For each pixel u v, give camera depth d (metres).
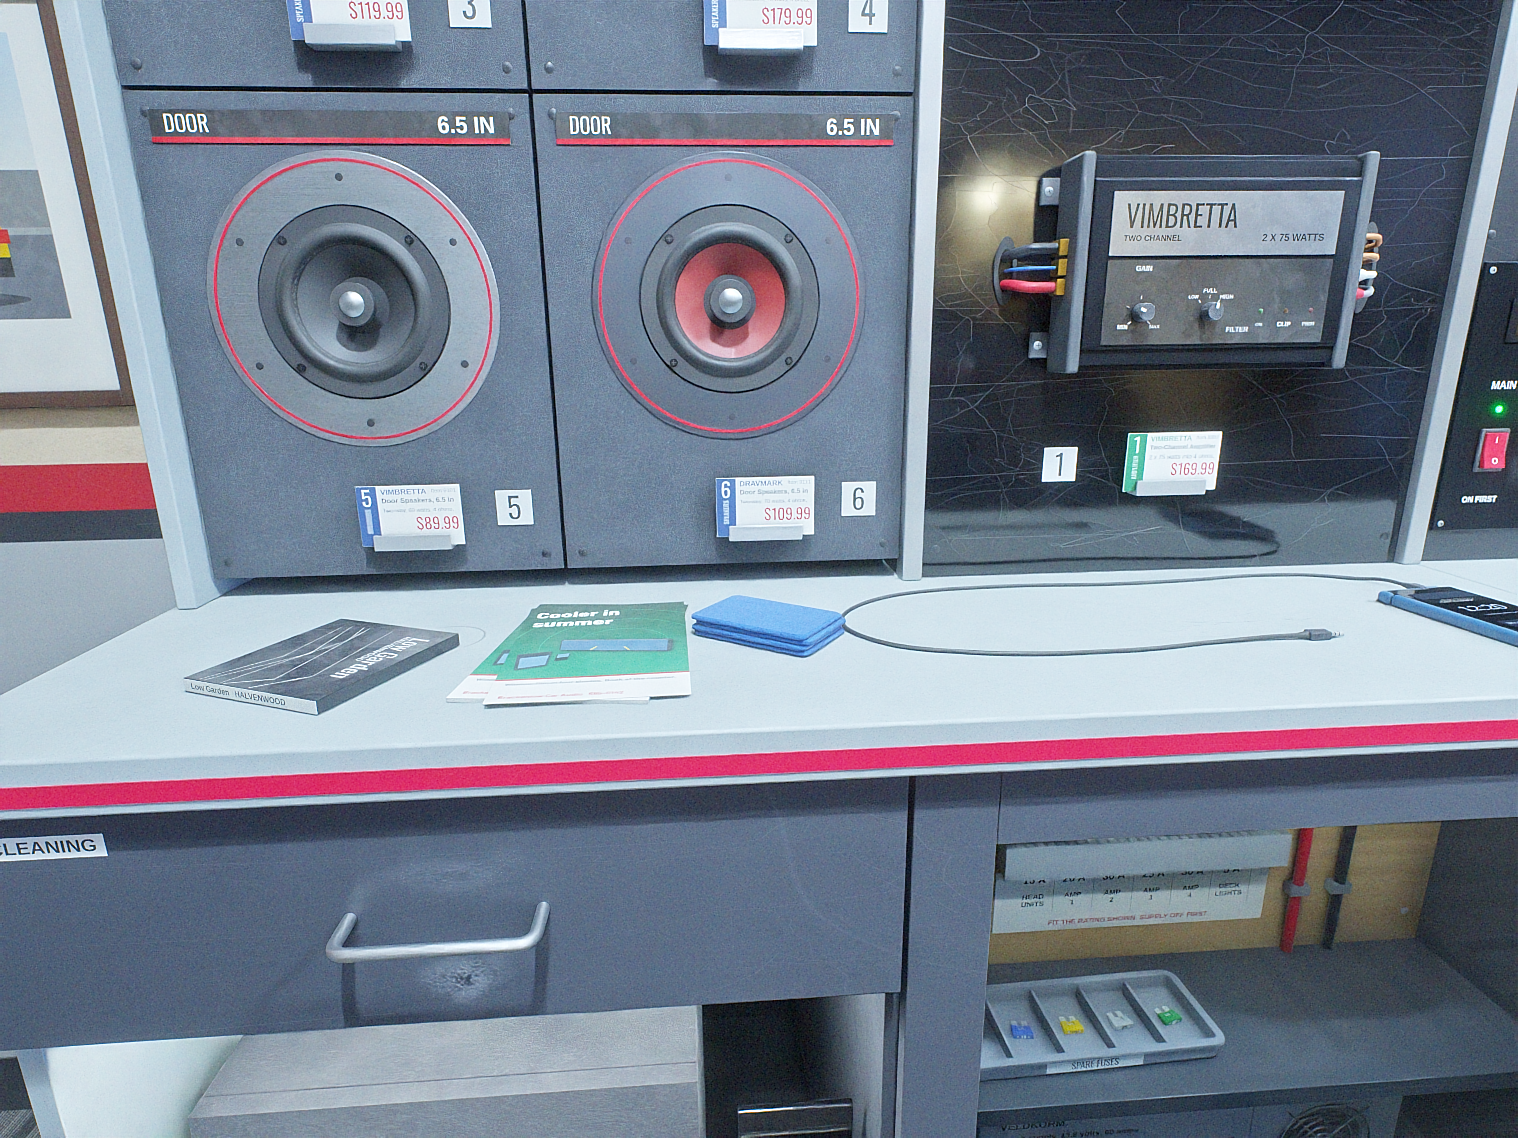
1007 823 0.579
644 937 0.582
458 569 0.828
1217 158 0.739
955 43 0.738
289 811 0.538
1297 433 0.854
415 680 0.615
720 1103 1.181
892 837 0.575
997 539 0.861
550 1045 0.775
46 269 0.988
